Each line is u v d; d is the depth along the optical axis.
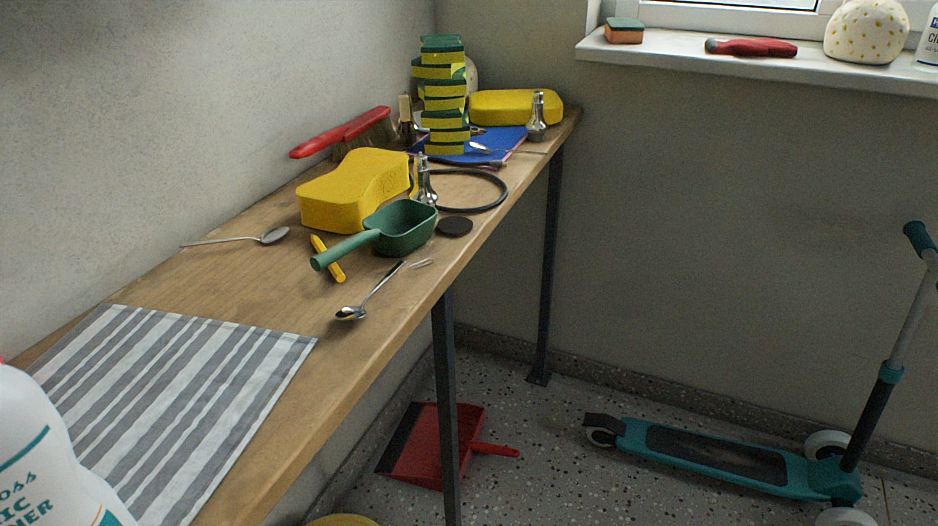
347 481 1.330
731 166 1.162
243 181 0.840
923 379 1.217
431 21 1.259
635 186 1.273
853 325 1.223
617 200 1.309
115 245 0.669
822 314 1.241
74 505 0.334
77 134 0.598
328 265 0.647
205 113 0.750
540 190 1.380
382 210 0.758
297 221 0.818
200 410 0.517
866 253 1.136
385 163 0.860
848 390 1.307
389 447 1.440
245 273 0.708
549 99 1.137
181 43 0.692
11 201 0.551
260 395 0.532
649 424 1.400
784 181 1.133
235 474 0.461
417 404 1.557
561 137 1.102
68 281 0.623
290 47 0.870
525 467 1.385
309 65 0.920
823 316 1.242
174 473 0.460
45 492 0.313
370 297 0.662
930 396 1.229
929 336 1.165
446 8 1.243
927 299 0.953
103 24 0.598
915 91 0.883
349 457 1.323
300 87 0.911
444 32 1.274
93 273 0.650
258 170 0.864
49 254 0.598
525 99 1.138
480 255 1.562
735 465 1.291
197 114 0.738
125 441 0.488
